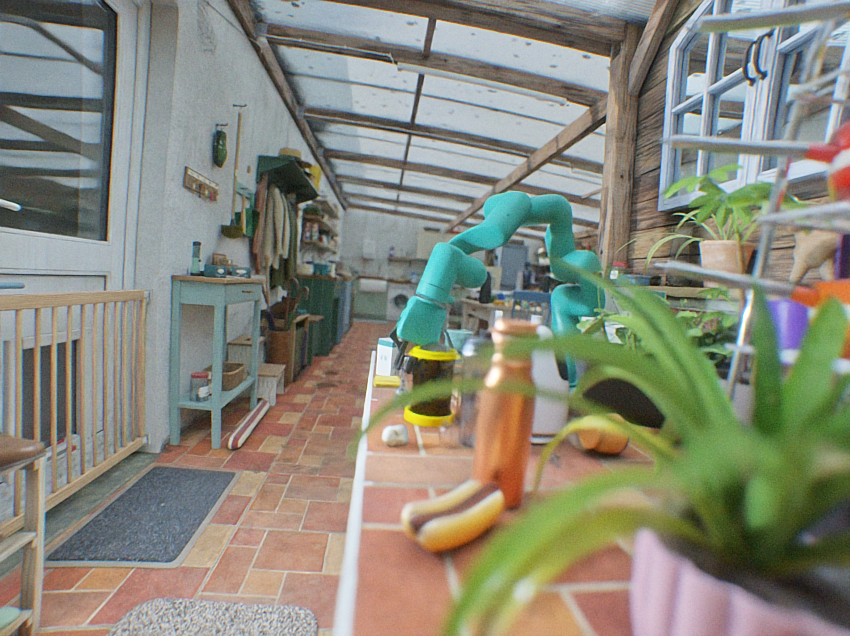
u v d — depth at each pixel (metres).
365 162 5.440
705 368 0.335
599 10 1.621
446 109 3.656
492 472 0.561
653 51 1.556
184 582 1.133
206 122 2.150
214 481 1.717
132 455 1.851
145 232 1.820
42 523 0.928
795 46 0.994
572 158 4.283
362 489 0.590
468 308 5.085
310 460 2.062
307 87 3.557
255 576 1.195
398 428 0.772
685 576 0.267
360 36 2.645
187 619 1.003
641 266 1.642
